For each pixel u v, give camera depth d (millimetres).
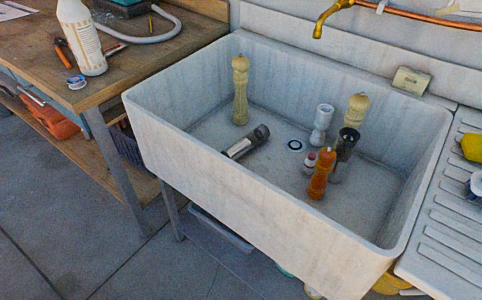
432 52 822
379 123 966
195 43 1093
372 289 1162
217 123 1196
